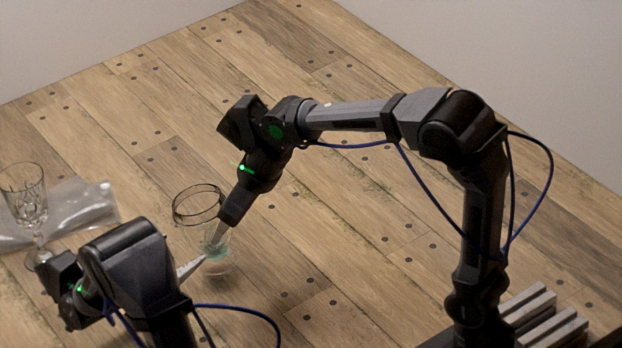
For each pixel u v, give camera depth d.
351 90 2.335
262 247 2.009
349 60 2.415
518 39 2.091
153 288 1.363
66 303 1.621
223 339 1.855
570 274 1.905
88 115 2.339
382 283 1.922
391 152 2.178
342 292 1.913
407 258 1.962
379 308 1.880
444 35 2.283
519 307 1.813
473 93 1.497
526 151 2.150
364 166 2.153
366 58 2.416
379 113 1.520
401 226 2.022
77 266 1.672
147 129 2.289
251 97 1.694
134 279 1.357
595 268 1.911
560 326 1.777
